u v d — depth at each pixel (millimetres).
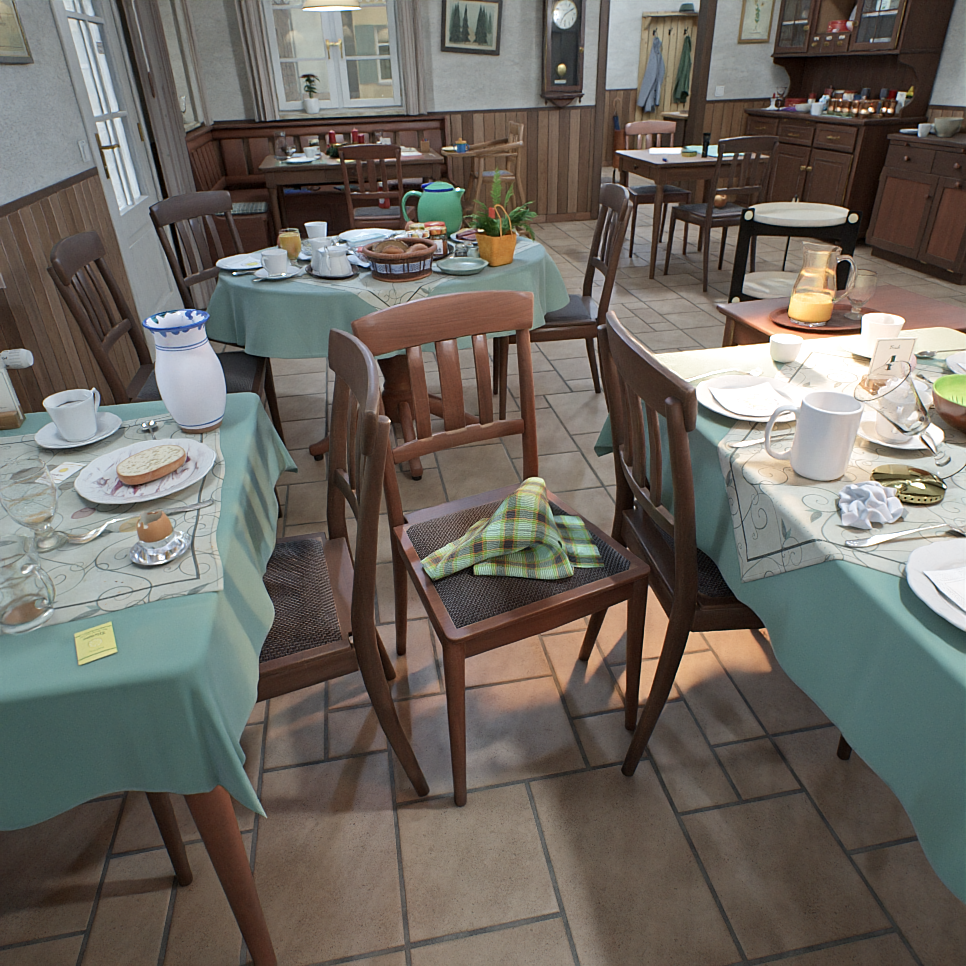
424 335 1463
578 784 1499
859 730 894
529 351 1563
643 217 6859
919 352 1521
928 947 1207
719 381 1393
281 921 1275
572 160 6530
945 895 1281
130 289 3388
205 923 1275
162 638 830
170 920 1283
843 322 1867
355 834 1415
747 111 6449
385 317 1409
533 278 2333
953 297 4365
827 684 949
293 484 2624
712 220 4465
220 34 5585
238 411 1380
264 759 1576
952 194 4488
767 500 1067
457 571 1375
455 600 1307
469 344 2190
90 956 1232
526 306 1518
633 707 1575
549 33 5860
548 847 1381
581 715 1659
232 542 1020
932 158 4598
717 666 1778
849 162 5257
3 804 798
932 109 5087
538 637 1888
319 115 5949
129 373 3229
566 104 6201
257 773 1545
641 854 1363
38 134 2564
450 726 1353
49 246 2530
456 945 1231
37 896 1326
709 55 6298
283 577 1370
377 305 2106
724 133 6662
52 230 2571
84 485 1110
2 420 1327
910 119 5105
